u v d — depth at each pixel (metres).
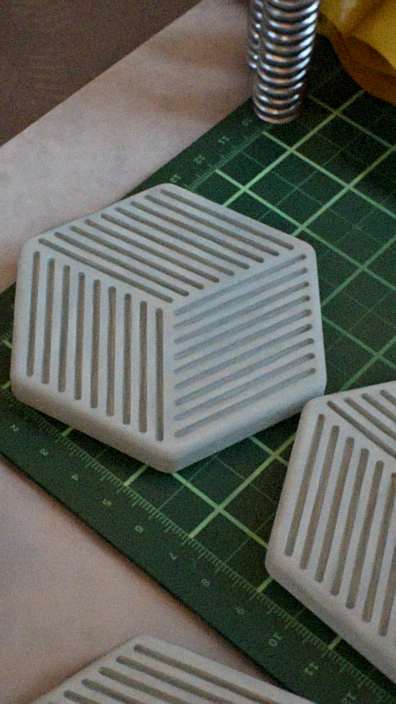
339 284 0.456
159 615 0.392
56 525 0.408
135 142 0.496
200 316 0.435
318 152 0.490
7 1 1.735
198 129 0.500
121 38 1.701
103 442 0.417
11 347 0.439
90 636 0.388
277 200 0.477
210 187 0.479
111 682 0.367
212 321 0.432
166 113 0.504
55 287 0.438
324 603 0.380
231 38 0.527
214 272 0.443
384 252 0.465
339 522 0.392
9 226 0.472
